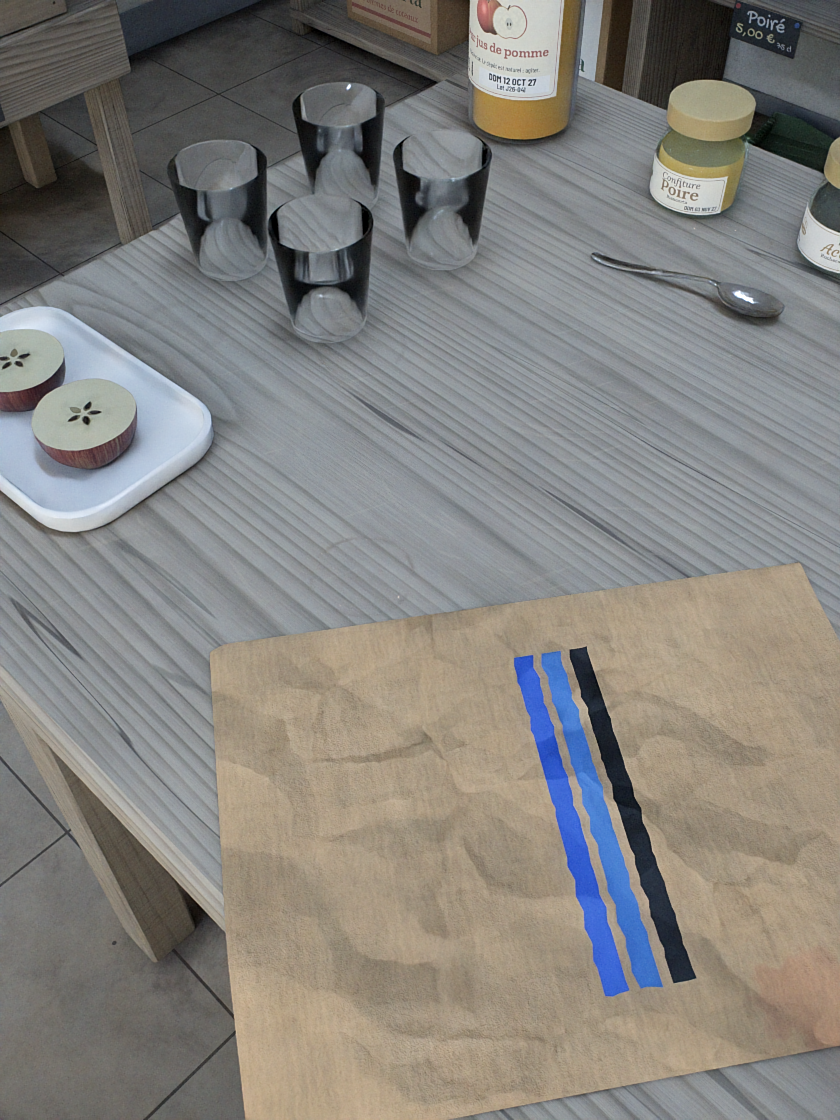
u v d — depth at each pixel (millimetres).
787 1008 440
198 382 698
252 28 2789
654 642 559
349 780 510
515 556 599
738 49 2313
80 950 1252
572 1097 421
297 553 603
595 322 731
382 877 479
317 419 674
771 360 703
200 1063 1170
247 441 662
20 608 581
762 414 670
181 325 736
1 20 1705
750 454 648
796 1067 427
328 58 2675
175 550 606
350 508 624
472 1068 427
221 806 502
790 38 1866
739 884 474
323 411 678
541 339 721
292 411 679
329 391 690
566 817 496
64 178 2334
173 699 542
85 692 546
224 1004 1210
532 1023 438
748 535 606
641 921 464
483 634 563
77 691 546
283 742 524
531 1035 435
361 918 467
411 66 2542
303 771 513
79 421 633
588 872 479
